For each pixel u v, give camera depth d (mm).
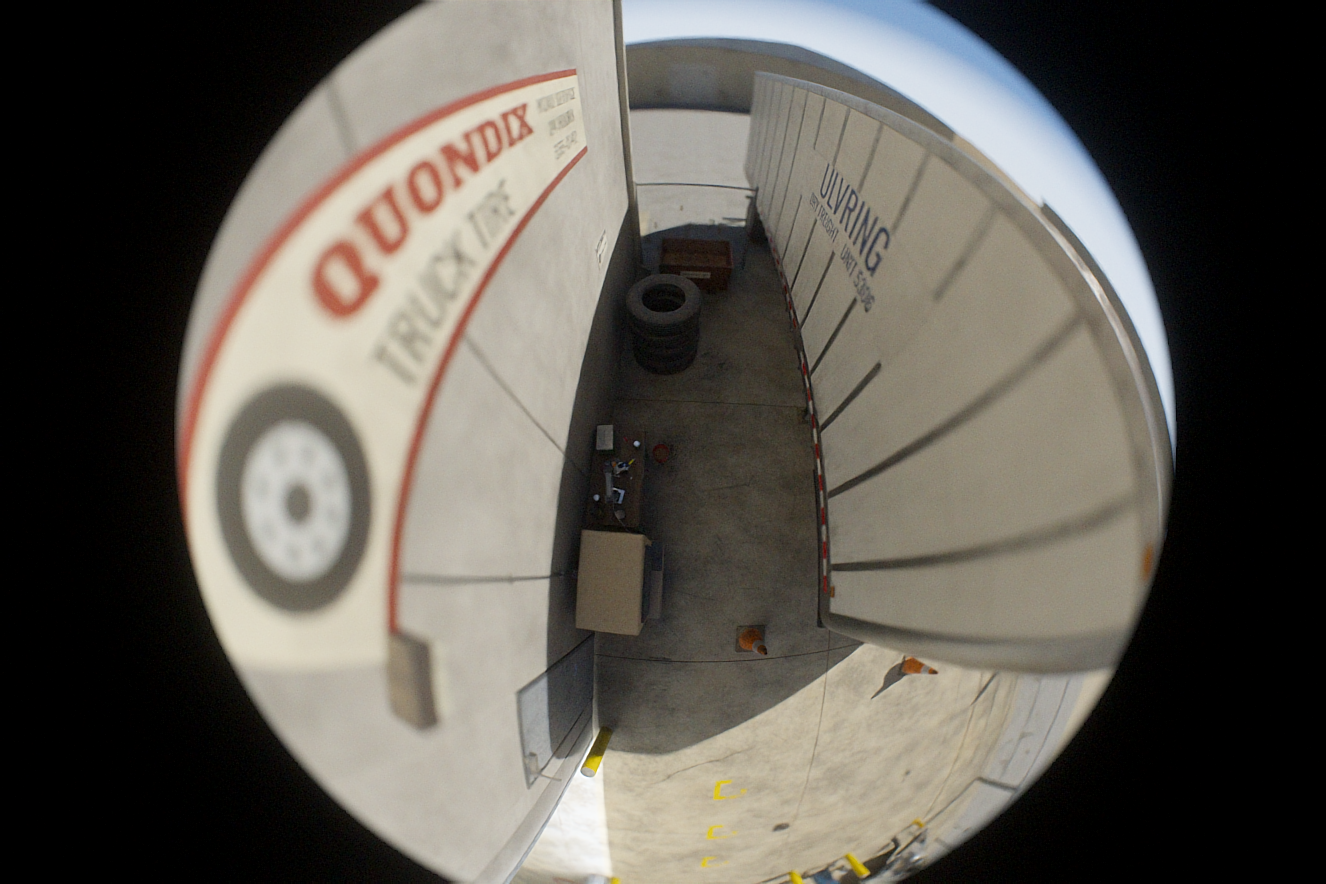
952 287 978
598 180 2521
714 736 2699
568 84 1180
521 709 1304
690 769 2459
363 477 596
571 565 2649
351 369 532
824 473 2534
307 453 384
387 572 642
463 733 732
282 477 292
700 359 4803
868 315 1801
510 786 819
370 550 587
